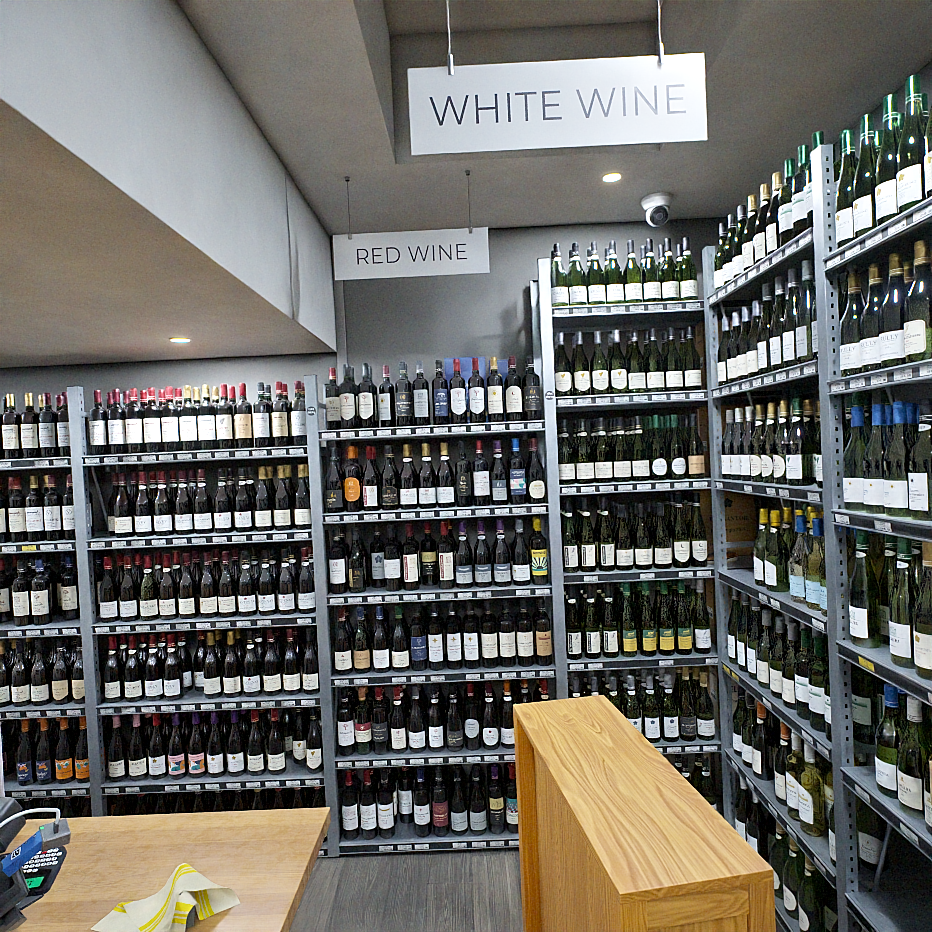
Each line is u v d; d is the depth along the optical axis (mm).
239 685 2808
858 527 1681
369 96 1936
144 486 2806
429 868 2674
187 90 1540
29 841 1066
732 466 2522
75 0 1097
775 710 2220
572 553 2759
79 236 1448
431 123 1283
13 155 1069
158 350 2879
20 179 1156
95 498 3157
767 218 2147
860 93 2046
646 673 2880
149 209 1324
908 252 1710
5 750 2906
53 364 3119
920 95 1472
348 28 1627
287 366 3137
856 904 1780
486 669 2771
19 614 2790
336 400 2852
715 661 2745
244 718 2917
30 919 1431
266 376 3138
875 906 1769
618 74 1278
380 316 3128
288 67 1776
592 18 2341
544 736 1808
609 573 2736
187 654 2908
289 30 1625
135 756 2803
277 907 1433
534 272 3118
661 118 1279
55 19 1039
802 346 1963
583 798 1477
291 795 2920
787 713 2127
